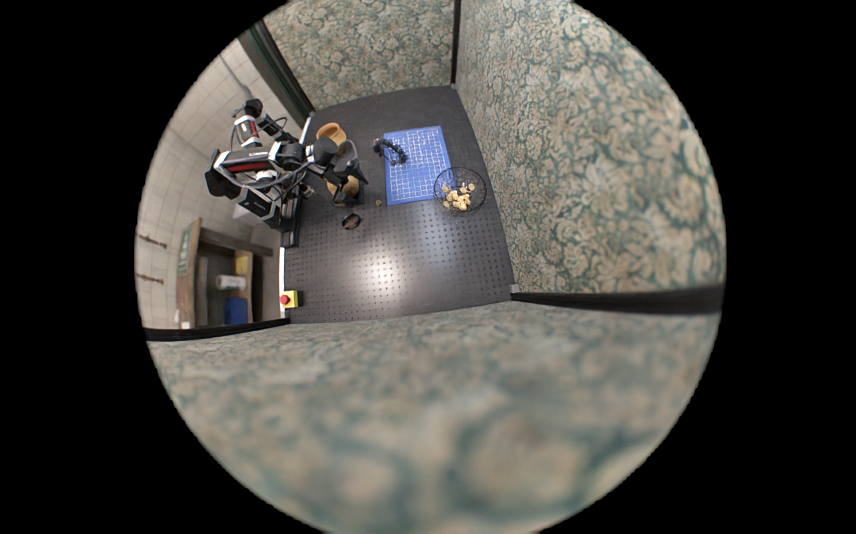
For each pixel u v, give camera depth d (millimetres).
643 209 148
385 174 723
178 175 510
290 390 124
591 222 257
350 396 126
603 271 241
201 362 115
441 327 371
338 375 169
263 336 357
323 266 651
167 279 484
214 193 274
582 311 262
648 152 111
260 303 1433
